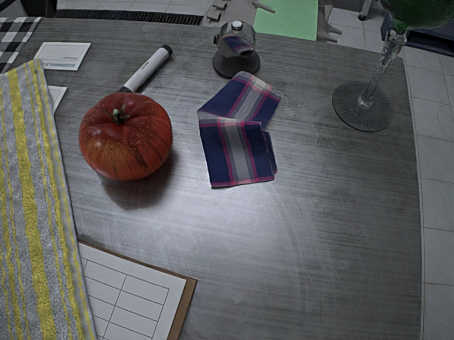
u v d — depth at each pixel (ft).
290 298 1.028
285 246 1.107
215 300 1.029
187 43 1.550
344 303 1.014
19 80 1.445
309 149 1.277
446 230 3.757
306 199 1.183
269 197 1.189
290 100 1.386
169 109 1.371
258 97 1.368
